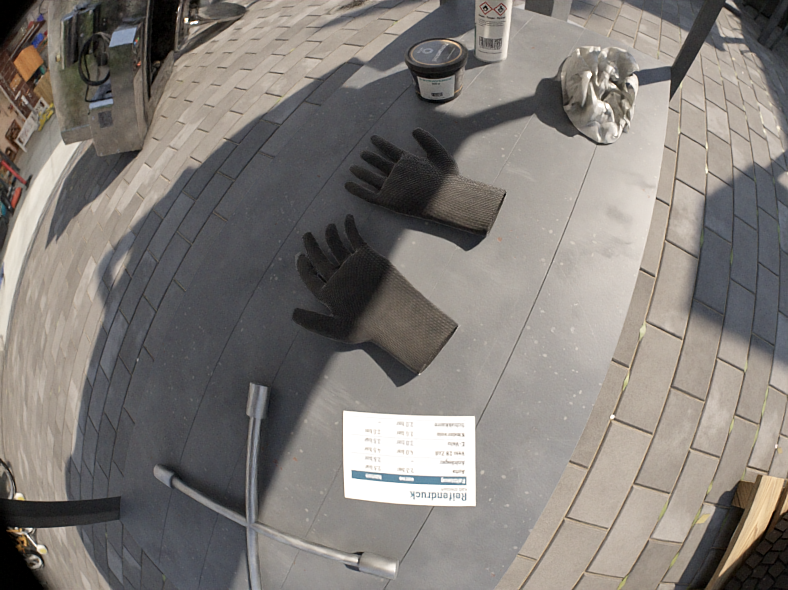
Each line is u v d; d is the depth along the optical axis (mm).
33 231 664
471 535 289
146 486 263
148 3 390
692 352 555
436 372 352
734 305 588
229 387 334
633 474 479
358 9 977
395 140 460
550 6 690
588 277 391
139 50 492
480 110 484
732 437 490
